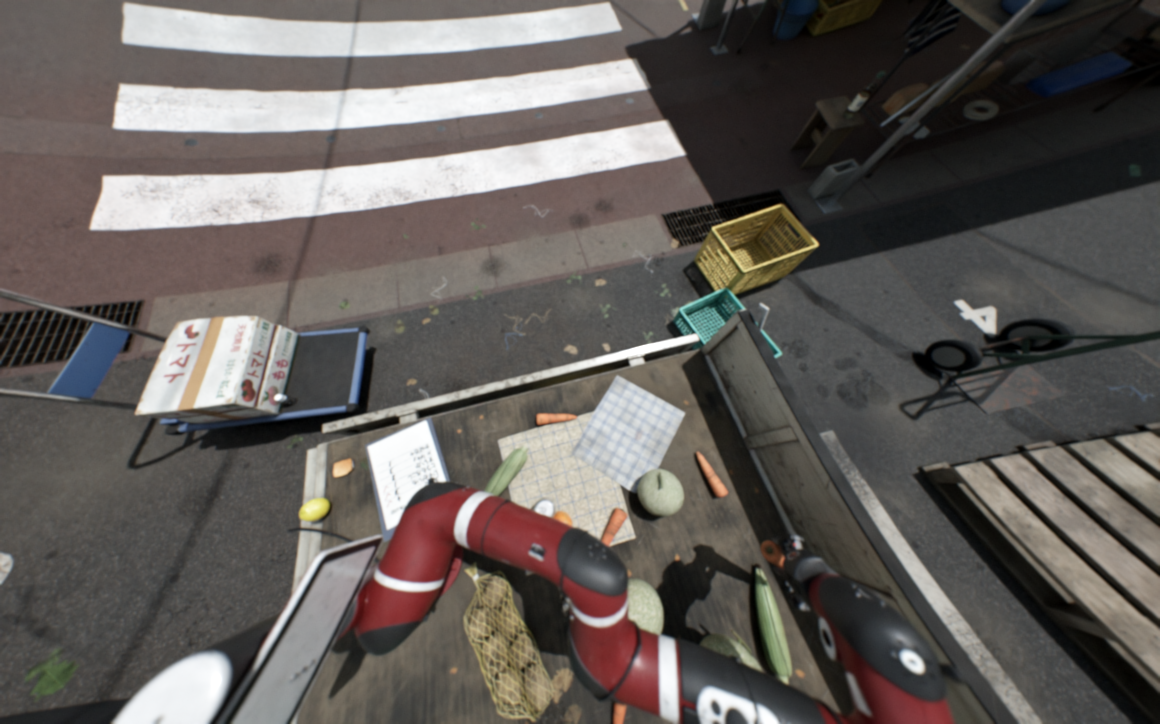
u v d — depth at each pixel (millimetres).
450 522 632
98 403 1348
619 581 506
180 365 1423
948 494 1669
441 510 649
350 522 993
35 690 1412
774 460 995
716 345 1137
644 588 795
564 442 1089
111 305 1996
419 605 622
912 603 706
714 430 1119
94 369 1356
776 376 887
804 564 587
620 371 1197
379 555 962
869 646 462
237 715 440
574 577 505
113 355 1400
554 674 869
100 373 1367
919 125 2242
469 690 858
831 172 2304
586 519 1001
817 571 581
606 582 499
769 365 899
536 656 851
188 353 1444
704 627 912
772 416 953
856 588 515
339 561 521
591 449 1081
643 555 971
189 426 1547
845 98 2398
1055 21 1848
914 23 2295
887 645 453
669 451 1089
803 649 906
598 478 1047
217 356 1441
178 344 1458
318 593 498
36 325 1955
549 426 1109
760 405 993
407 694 856
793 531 994
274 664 465
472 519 614
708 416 1138
